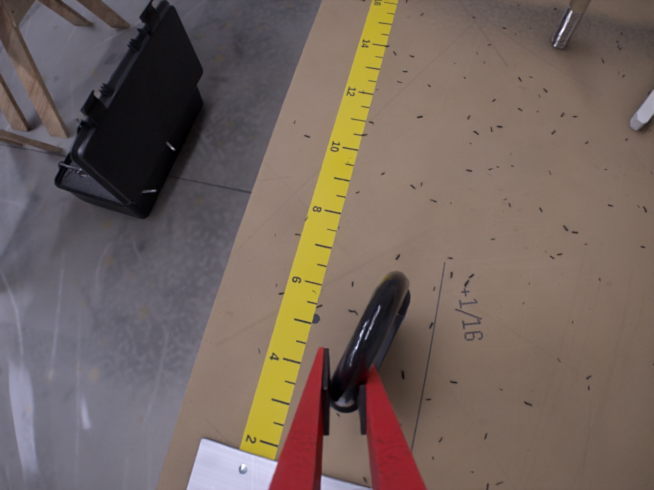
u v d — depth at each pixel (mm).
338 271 277
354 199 292
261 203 297
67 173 1238
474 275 268
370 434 115
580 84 309
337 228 286
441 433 240
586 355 246
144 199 1256
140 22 1614
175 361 1164
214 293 1219
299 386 255
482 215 281
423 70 323
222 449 244
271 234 289
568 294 259
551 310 257
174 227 1298
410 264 274
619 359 243
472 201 285
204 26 1569
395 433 105
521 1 341
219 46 1526
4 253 1324
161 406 1127
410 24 340
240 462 241
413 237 280
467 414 242
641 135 291
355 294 271
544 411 238
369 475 236
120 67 955
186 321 1199
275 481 88
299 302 272
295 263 280
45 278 1280
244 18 1563
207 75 1484
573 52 320
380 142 305
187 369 1155
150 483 1062
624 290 256
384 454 96
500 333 255
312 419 113
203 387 259
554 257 267
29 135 1478
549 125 299
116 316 1220
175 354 1171
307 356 261
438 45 330
